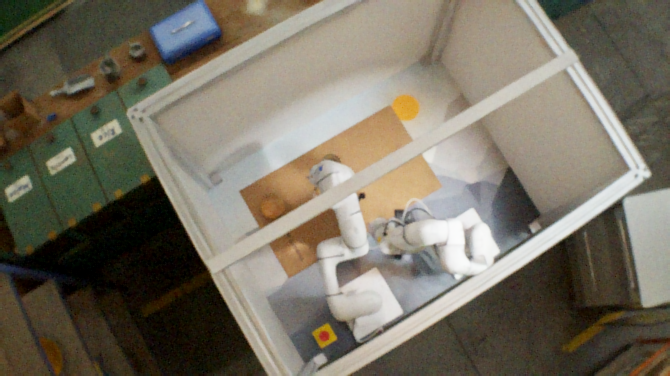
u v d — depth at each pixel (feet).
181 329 9.963
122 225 8.433
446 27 7.015
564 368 9.810
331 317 7.466
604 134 4.986
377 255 7.611
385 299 7.470
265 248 7.630
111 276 10.129
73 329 7.069
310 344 7.403
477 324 9.973
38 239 7.236
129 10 11.078
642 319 8.057
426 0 6.286
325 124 7.934
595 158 5.611
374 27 6.229
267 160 7.844
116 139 7.481
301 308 7.488
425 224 6.104
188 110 5.598
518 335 9.931
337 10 5.104
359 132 7.899
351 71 7.079
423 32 7.165
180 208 4.779
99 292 10.074
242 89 5.859
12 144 7.528
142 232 9.309
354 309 6.537
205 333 9.952
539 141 6.614
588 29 11.015
